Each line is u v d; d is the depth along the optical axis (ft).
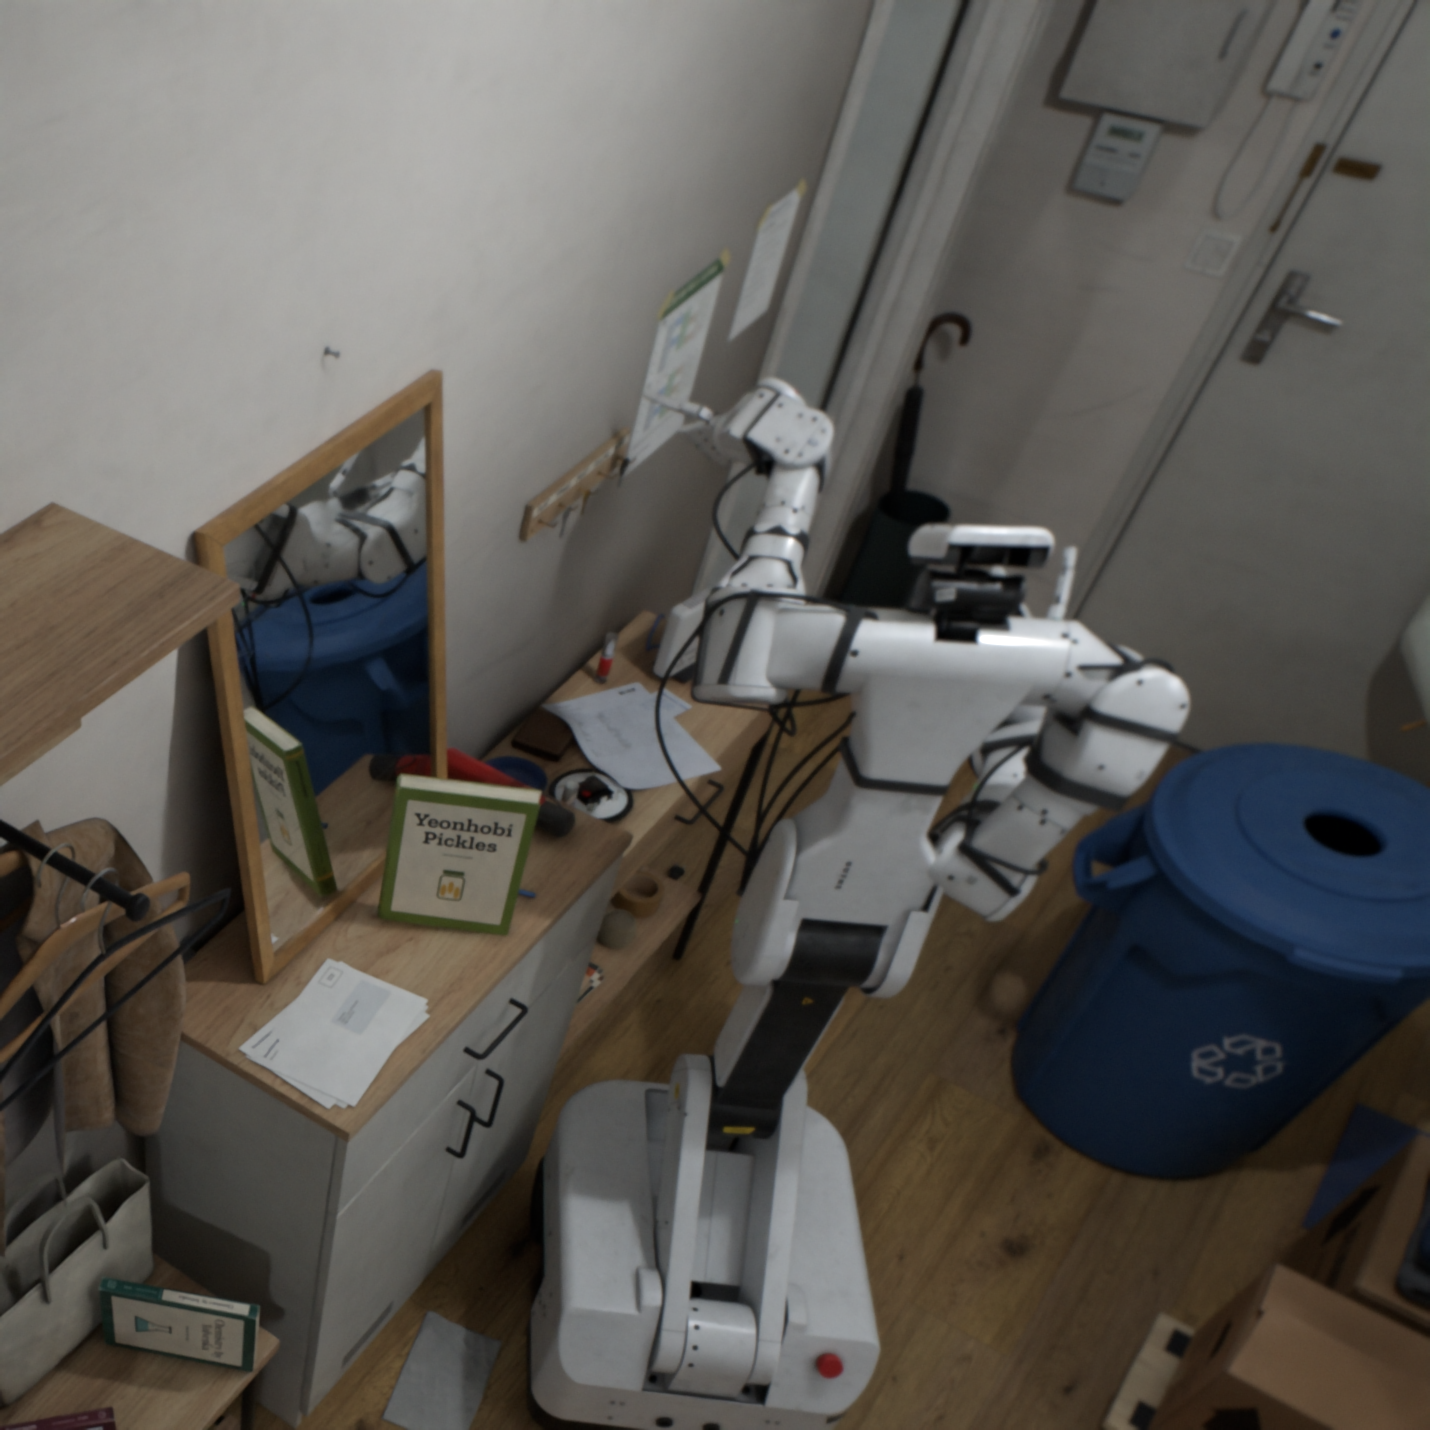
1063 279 11.136
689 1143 7.991
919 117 10.363
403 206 5.370
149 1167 7.984
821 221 8.542
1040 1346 9.213
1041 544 5.530
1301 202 9.973
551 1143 9.032
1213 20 9.475
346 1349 8.636
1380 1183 8.709
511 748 8.813
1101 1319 9.320
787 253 8.497
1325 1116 10.250
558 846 7.519
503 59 5.378
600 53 5.862
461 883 6.937
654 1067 10.650
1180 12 9.551
